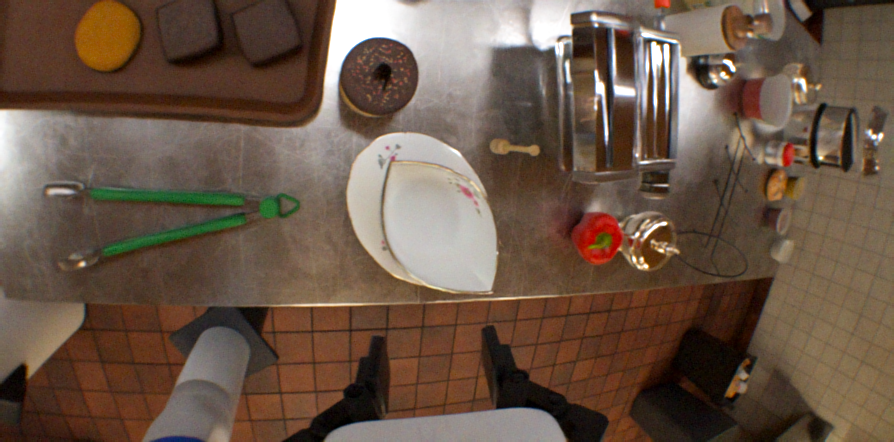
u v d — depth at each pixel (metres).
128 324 1.135
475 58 0.459
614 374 2.222
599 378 2.174
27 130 0.279
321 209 0.450
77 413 1.117
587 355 2.057
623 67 0.381
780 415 2.331
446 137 0.479
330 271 0.478
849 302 1.923
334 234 0.465
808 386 2.150
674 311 2.267
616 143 0.408
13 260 0.305
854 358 1.843
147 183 0.360
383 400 0.180
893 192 1.632
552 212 0.574
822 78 2.039
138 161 0.349
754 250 0.861
